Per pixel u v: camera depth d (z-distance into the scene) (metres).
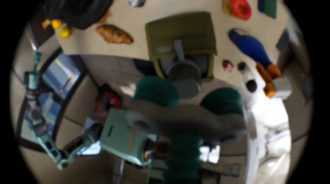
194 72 0.100
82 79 1.484
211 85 1.387
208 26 0.084
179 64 0.108
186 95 0.115
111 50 0.305
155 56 0.124
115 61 1.318
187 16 0.087
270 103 1.243
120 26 0.217
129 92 2.118
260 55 0.089
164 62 0.137
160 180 0.232
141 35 0.244
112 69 1.500
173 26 0.099
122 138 0.387
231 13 0.108
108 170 2.763
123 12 0.175
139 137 0.384
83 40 0.253
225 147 1.651
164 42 0.111
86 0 0.086
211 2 0.117
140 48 0.289
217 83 1.312
